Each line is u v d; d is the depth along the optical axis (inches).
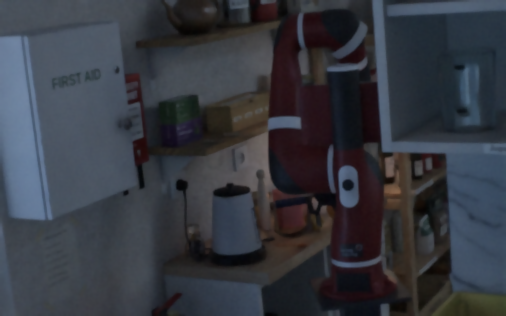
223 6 123.94
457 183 76.28
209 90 129.98
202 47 128.24
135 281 116.82
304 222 133.41
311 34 106.97
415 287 155.57
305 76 142.22
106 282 112.01
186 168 125.70
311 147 104.92
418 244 165.37
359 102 99.65
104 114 101.63
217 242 118.08
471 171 75.49
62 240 105.15
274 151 105.58
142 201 117.65
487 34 72.08
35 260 101.64
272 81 107.52
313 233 127.75
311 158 103.77
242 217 117.03
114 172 103.33
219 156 132.58
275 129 106.01
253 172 140.70
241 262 117.02
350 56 108.43
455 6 60.75
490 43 72.12
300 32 107.20
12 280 98.76
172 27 122.17
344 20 105.88
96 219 110.17
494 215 75.35
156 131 119.78
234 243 117.07
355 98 99.04
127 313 115.60
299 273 132.28
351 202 100.44
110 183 102.79
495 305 74.33
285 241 125.30
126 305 115.39
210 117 124.06
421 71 69.02
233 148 135.69
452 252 77.77
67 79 96.42
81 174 98.67
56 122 95.22
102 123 101.38
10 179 96.58
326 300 101.43
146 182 118.26
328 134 102.15
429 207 185.09
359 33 106.74
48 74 94.04
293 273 132.76
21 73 92.76
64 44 95.92
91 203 100.17
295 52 108.20
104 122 101.66
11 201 97.19
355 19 106.43
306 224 128.27
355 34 106.58
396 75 64.91
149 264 119.20
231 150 135.26
